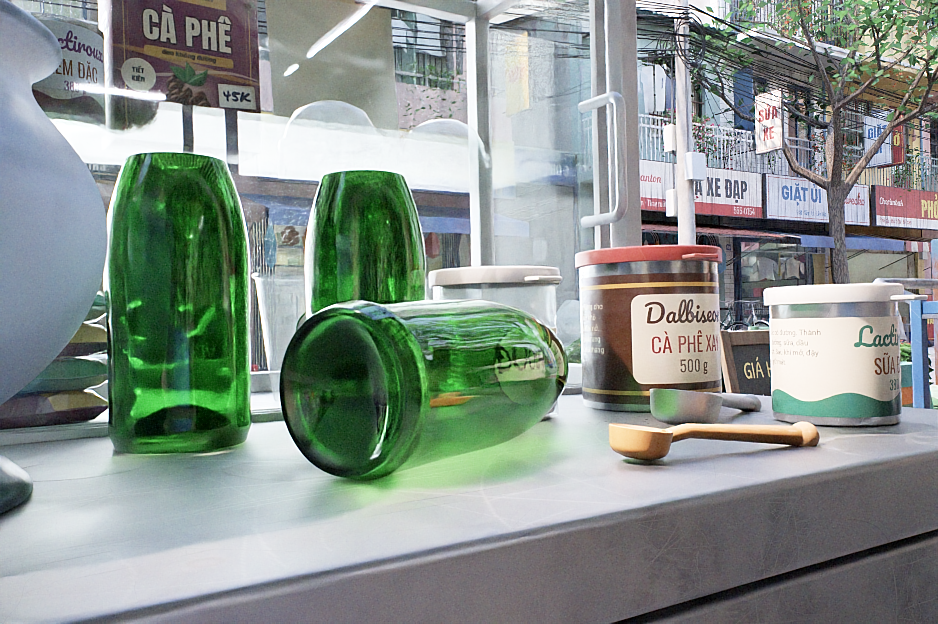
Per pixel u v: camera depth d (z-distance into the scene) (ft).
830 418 1.564
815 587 1.145
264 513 0.954
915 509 1.251
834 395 1.560
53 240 0.931
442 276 1.758
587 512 0.919
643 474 1.134
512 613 0.840
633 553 0.934
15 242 0.877
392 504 0.983
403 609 0.772
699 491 1.018
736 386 7.286
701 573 0.994
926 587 1.297
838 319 1.557
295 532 0.863
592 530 0.902
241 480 1.163
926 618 1.294
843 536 1.151
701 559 0.994
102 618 0.636
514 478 1.126
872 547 1.265
